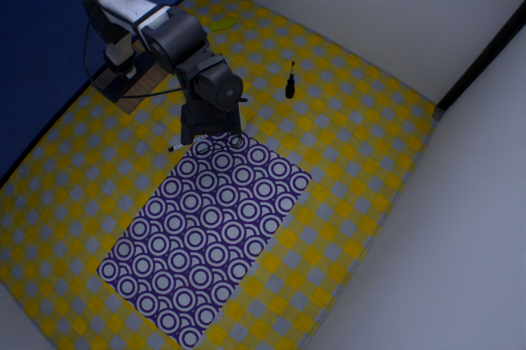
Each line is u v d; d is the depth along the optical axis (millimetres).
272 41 970
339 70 937
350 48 957
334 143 855
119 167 822
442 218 432
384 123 880
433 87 865
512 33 544
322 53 958
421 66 832
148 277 728
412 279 400
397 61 877
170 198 794
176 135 855
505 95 444
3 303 640
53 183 802
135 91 892
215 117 543
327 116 882
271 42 968
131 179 811
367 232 778
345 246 766
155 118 872
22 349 558
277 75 925
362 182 820
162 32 400
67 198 789
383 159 843
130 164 825
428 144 844
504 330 180
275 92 904
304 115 881
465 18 622
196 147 841
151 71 916
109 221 773
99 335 678
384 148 854
